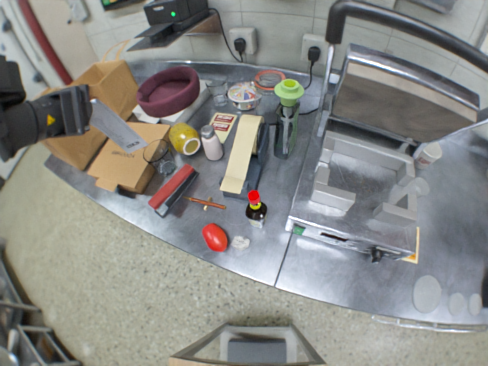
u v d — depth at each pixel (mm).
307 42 549
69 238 1413
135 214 536
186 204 545
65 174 637
